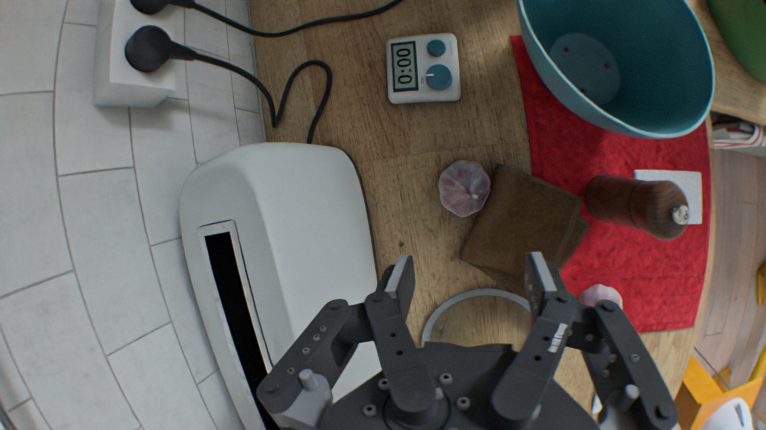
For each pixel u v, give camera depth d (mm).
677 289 196
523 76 224
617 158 203
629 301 233
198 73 262
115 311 194
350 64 299
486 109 257
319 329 116
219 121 300
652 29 98
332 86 317
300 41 312
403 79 262
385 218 342
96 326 177
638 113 152
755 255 407
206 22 257
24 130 111
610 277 240
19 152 111
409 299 149
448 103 271
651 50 115
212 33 269
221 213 202
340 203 275
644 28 106
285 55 326
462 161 261
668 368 217
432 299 347
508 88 239
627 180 156
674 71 100
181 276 259
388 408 77
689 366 349
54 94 127
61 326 149
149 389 214
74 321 160
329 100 324
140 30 140
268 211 189
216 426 279
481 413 66
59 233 150
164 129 234
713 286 618
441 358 88
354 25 279
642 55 128
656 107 133
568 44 184
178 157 253
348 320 124
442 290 338
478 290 308
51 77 119
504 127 255
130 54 147
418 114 289
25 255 125
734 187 444
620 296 238
